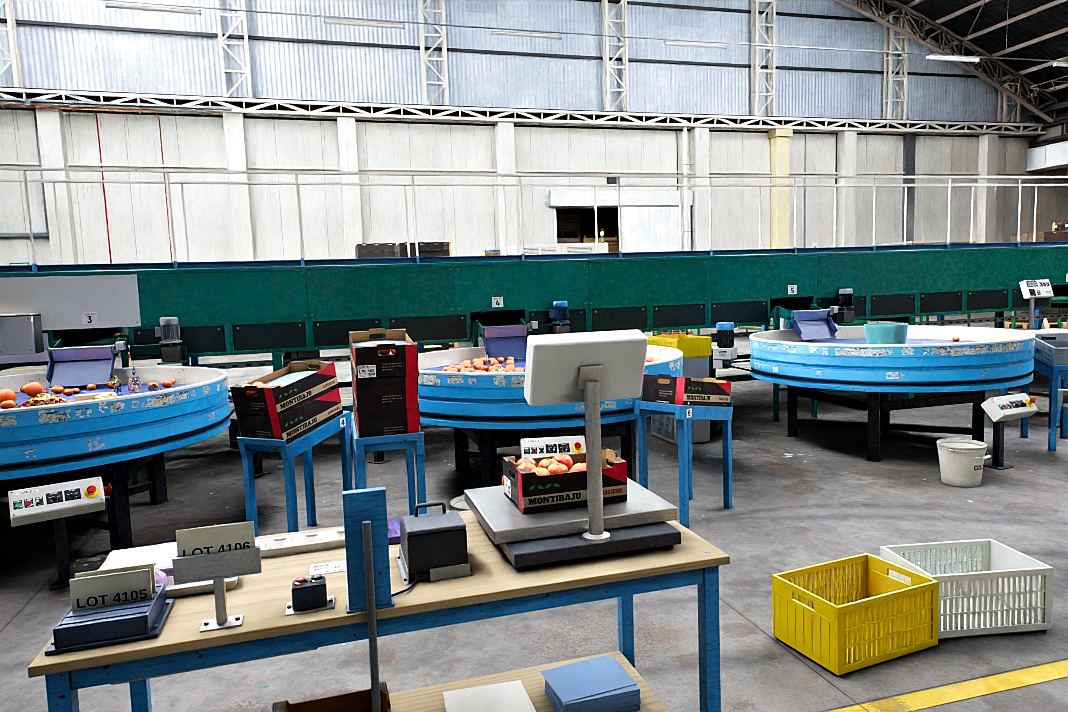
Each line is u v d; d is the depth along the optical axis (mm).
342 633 1579
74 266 7271
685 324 6941
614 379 1823
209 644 1480
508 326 6166
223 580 1521
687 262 6889
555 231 21325
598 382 1775
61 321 5479
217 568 1516
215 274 5746
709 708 1850
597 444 1783
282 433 3864
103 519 4268
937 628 2783
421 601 1607
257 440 3929
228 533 1524
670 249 22311
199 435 4313
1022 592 2862
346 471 4337
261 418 3892
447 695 2092
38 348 5355
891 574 3067
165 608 1602
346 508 1543
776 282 7178
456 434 5697
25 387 4817
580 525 1857
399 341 3954
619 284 6713
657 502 1980
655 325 6854
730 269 7023
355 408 3696
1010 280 7991
